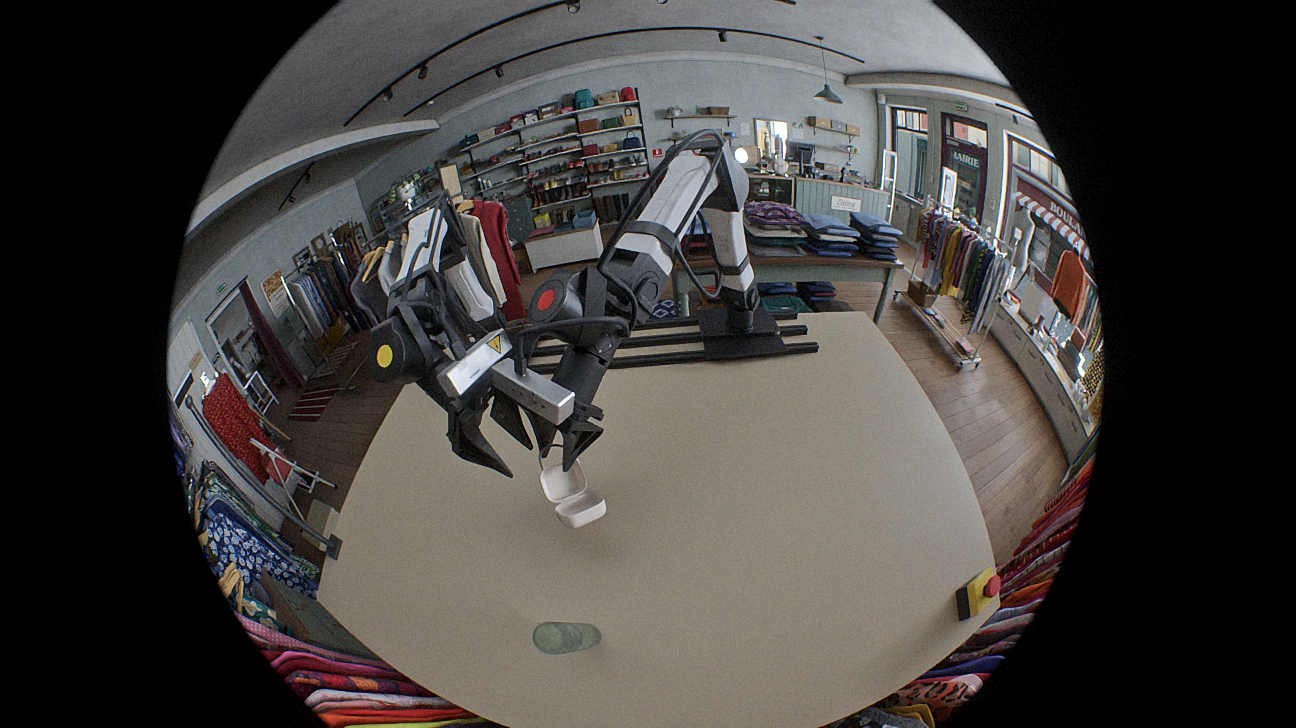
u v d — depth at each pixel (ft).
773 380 2.005
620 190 14.318
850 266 4.123
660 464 1.670
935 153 6.145
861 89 7.973
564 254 10.982
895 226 11.361
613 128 11.144
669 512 1.445
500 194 14.118
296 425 6.717
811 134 10.989
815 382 1.921
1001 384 3.673
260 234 4.724
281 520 3.290
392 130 7.337
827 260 3.959
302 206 7.394
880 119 8.797
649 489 1.562
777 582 1.055
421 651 0.796
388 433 2.110
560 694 0.739
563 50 7.036
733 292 2.001
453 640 0.902
